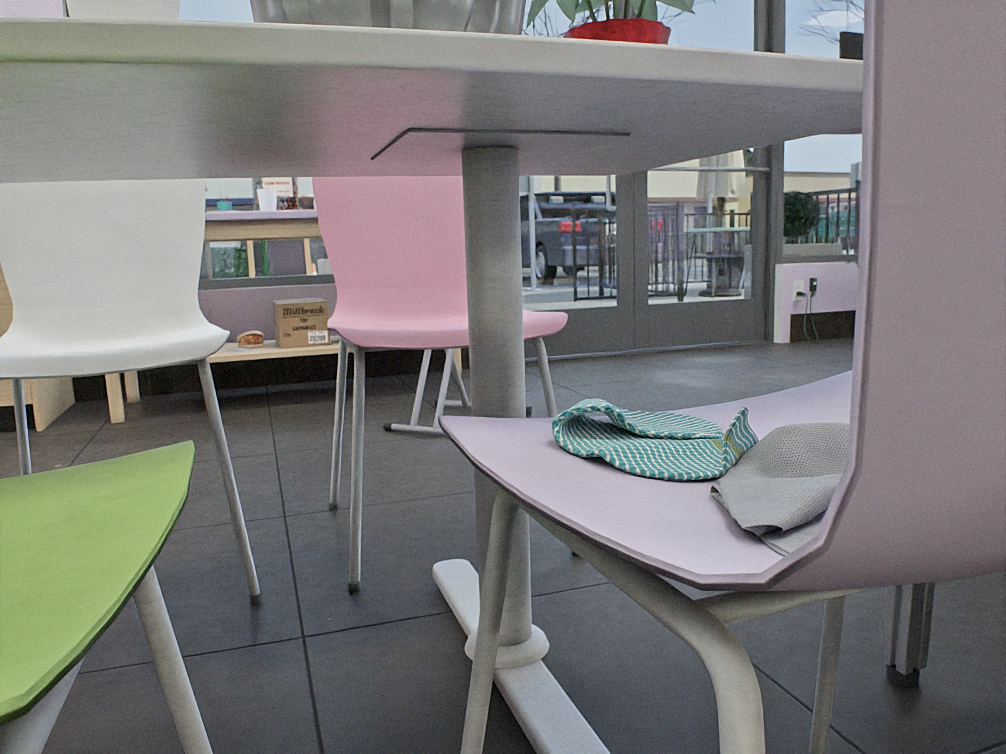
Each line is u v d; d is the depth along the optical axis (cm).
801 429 49.4
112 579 33.3
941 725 91.6
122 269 155.6
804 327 432.9
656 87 62.4
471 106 68.6
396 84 58.3
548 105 69.3
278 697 103.4
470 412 281.6
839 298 449.8
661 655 111.4
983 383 24.4
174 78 52.8
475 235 95.3
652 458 50.9
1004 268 22.8
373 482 200.2
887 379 23.6
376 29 52.2
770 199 432.9
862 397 23.9
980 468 25.9
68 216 152.0
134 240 156.6
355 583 135.6
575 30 93.9
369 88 59.3
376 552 153.5
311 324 309.7
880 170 20.8
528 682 98.5
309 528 167.9
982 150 21.1
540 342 146.9
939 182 21.2
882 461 24.9
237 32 49.3
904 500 25.9
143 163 98.9
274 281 353.7
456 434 54.4
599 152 106.5
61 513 43.2
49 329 147.8
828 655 78.4
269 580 141.4
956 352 23.7
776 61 62.4
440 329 139.5
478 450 51.1
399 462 218.3
